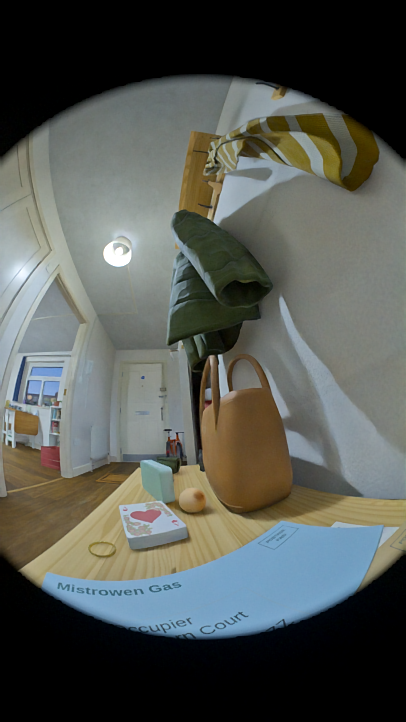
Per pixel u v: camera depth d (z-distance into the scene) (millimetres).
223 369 662
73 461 1228
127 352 3322
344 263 140
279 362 309
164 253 1546
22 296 681
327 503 99
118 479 1334
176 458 388
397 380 86
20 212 337
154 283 1915
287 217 220
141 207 1024
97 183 672
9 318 581
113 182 721
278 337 310
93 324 2120
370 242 91
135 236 1292
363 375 133
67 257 1190
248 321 439
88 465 1502
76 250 1217
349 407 149
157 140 452
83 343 1814
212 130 400
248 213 358
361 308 130
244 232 404
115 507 153
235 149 124
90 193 734
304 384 239
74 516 443
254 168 255
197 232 299
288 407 276
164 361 3371
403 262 58
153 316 2502
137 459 2417
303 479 203
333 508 84
